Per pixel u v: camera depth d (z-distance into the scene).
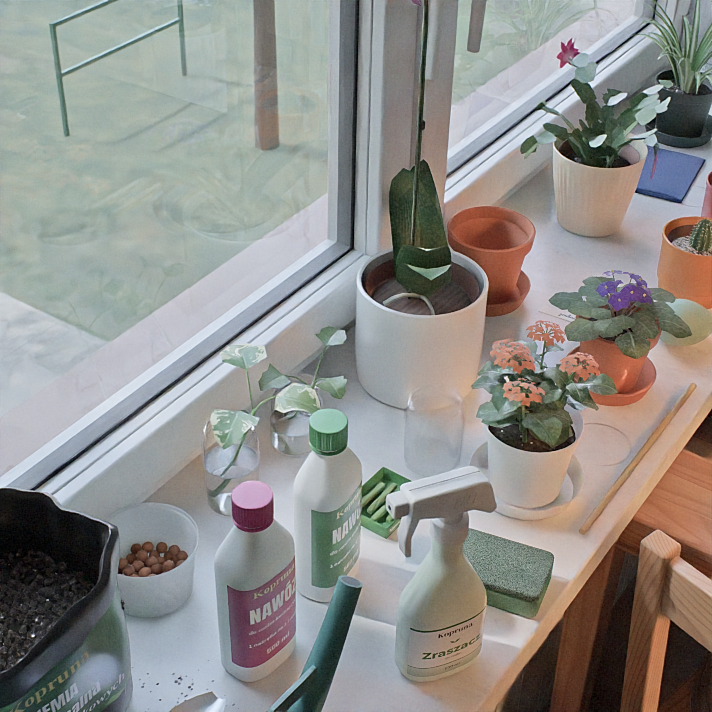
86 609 0.952
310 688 0.976
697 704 1.539
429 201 1.403
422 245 1.402
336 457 1.120
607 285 1.400
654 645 1.332
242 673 1.115
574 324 1.402
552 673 1.931
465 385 1.441
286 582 1.083
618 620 2.274
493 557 1.211
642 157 1.727
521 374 1.256
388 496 1.002
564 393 1.243
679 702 1.574
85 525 1.013
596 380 1.244
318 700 0.978
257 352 1.247
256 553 1.041
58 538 1.045
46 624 1.006
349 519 1.158
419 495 1.000
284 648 1.130
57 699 0.959
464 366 1.418
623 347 1.369
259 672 1.117
